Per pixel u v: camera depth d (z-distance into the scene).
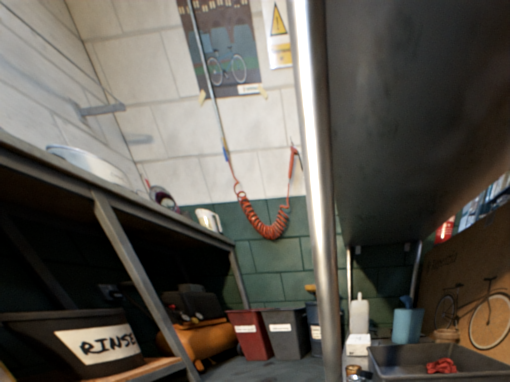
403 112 0.355
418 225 0.932
